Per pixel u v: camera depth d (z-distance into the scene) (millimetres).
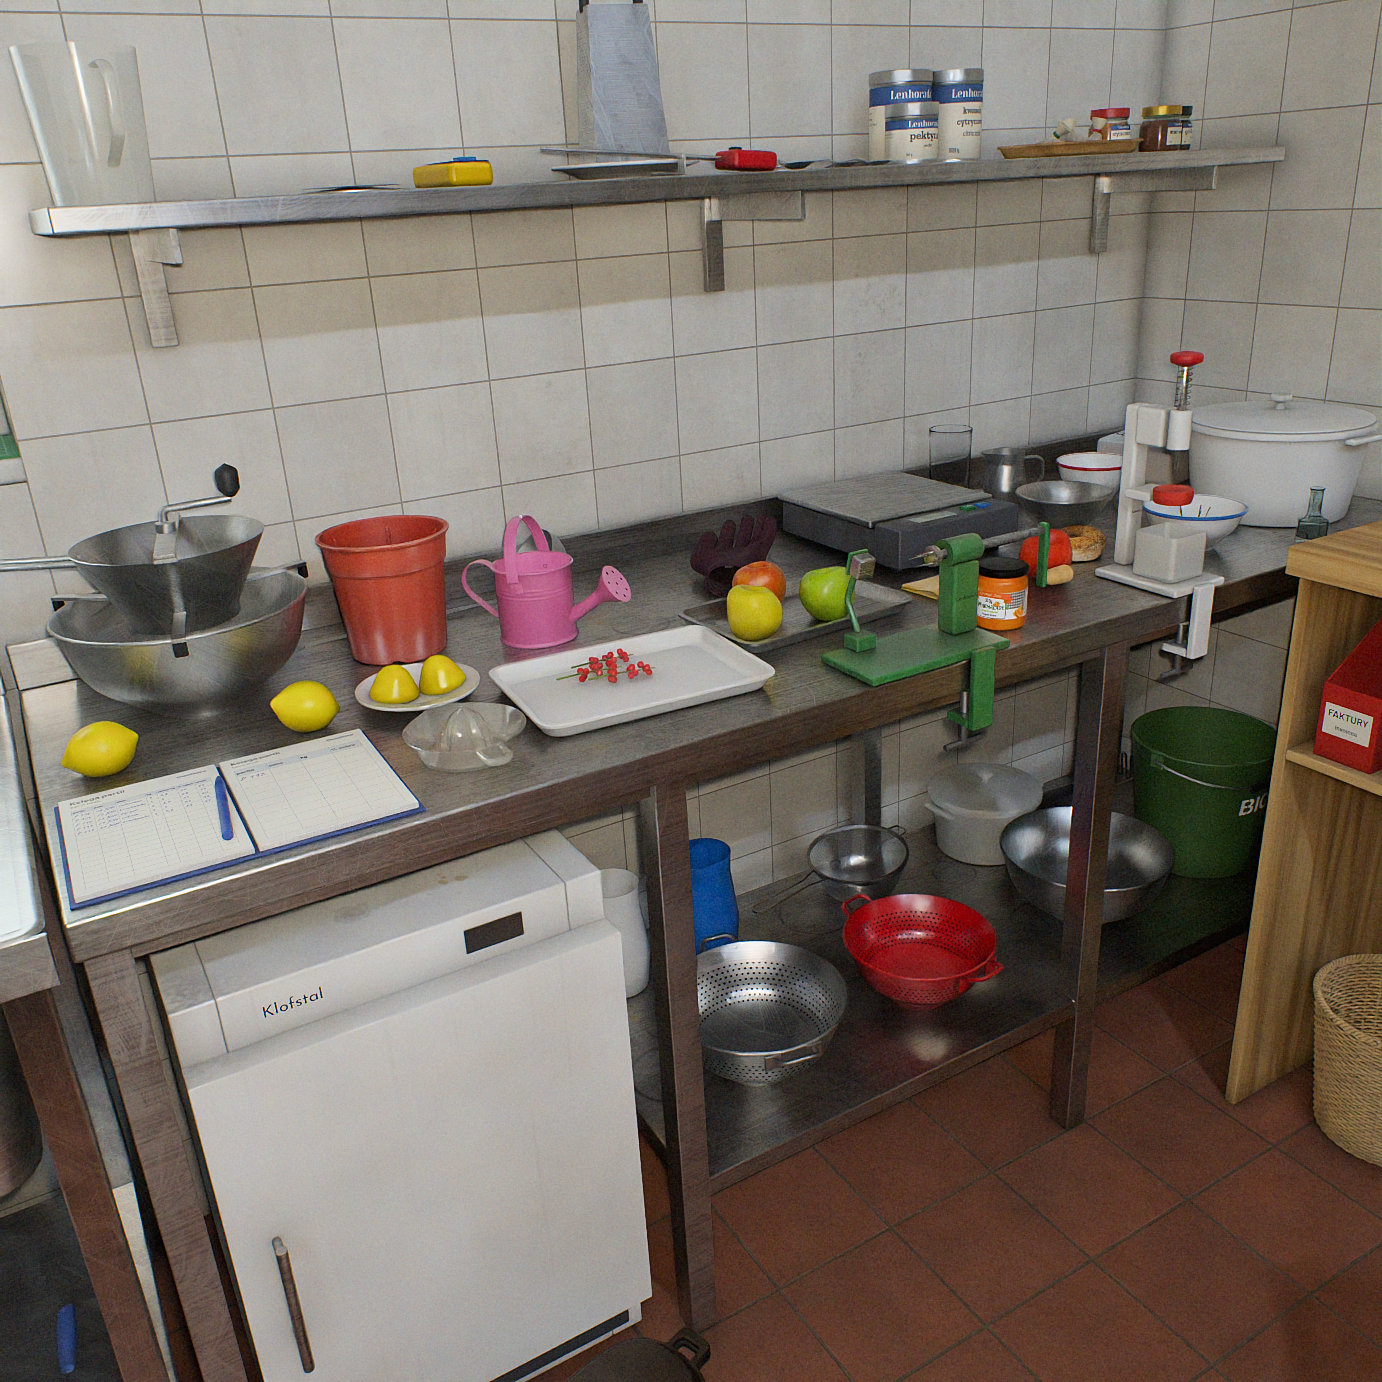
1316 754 1725
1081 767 1736
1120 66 2111
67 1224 1675
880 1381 1565
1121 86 2126
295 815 1140
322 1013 1261
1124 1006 2238
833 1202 1844
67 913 1017
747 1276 1727
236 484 1377
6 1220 1687
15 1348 1493
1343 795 1866
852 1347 1613
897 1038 1807
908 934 1977
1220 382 2206
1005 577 1495
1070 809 2178
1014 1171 1882
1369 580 1541
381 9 1498
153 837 1115
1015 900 2133
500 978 1313
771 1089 1719
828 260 1932
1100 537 1784
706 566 1755
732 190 1503
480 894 1352
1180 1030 2168
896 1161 1915
